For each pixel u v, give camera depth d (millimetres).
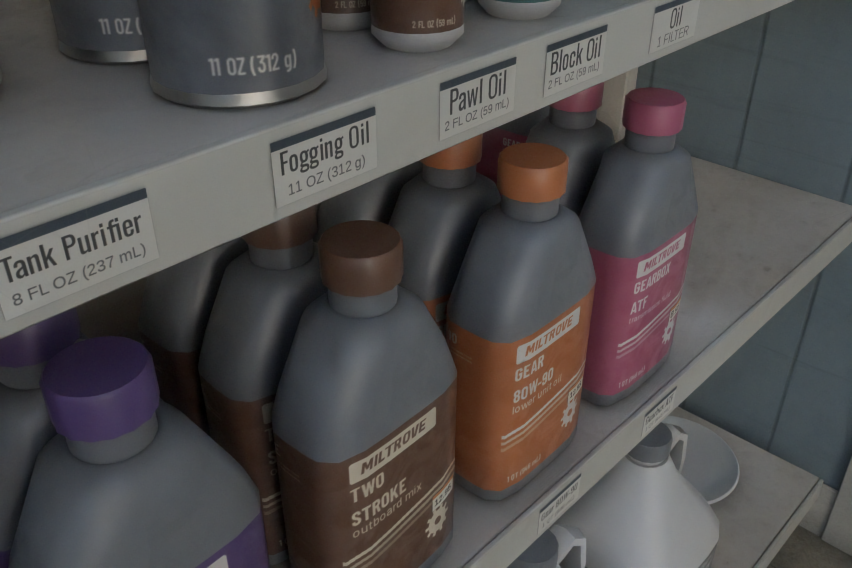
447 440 473
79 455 316
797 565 1156
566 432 587
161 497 326
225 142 266
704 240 868
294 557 467
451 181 516
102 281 250
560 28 376
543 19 392
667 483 798
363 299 393
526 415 529
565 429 583
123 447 316
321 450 401
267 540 499
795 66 973
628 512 797
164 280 476
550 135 602
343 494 416
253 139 272
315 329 402
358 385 395
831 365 1089
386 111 312
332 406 396
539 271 480
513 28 379
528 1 382
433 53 347
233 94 288
